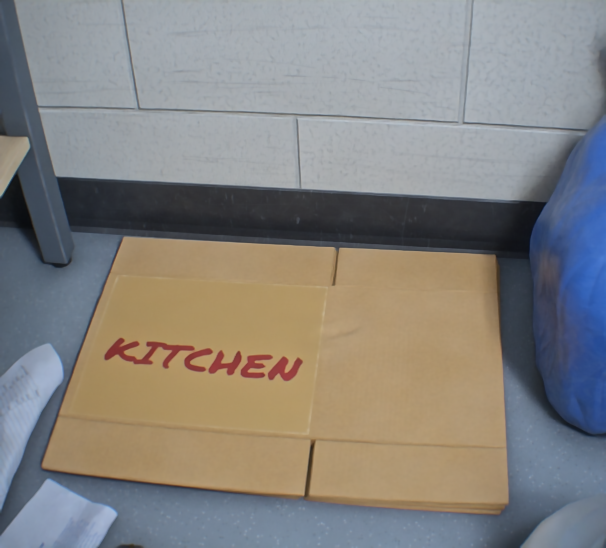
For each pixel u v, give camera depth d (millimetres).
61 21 1112
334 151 1222
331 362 1121
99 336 1146
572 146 1184
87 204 1317
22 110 1089
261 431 1036
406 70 1128
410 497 969
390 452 1017
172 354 1126
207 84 1164
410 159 1220
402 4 1067
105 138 1236
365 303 1202
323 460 1007
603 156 957
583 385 976
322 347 1140
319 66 1134
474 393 1084
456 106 1158
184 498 986
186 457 1005
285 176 1257
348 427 1043
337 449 1019
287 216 1302
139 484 998
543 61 1102
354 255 1276
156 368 1107
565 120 1158
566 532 757
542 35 1078
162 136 1226
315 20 1090
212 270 1249
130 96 1185
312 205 1284
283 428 1040
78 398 1064
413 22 1082
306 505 984
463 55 1107
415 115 1172
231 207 1299
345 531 959
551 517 790
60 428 1029
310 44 1114
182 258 1267
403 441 1028
